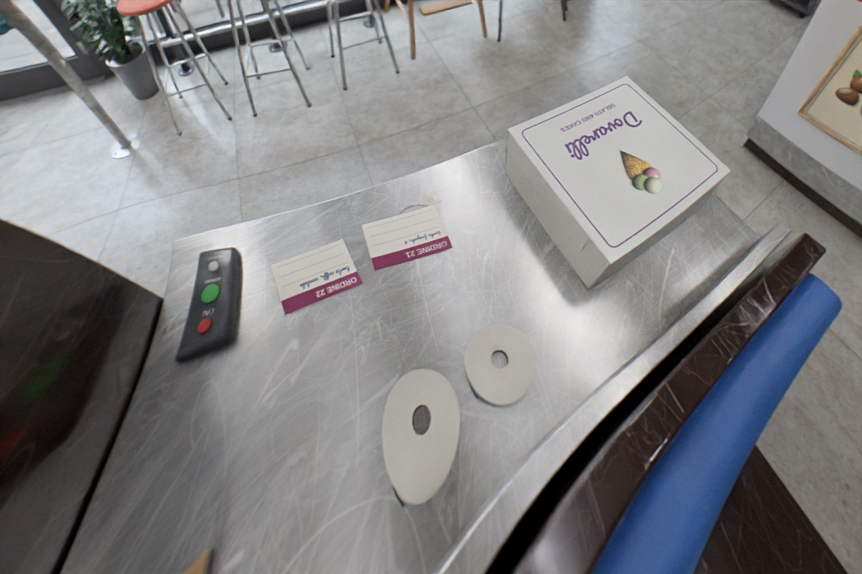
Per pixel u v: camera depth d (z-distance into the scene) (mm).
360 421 347
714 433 320
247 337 407
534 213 587
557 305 454
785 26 2460
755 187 1424
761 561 532
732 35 2402
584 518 266
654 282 466
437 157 1713
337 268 502
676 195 474
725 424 325
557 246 535
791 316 390
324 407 356
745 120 1764
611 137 577
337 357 395
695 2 2770
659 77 2104
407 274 502
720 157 1592
